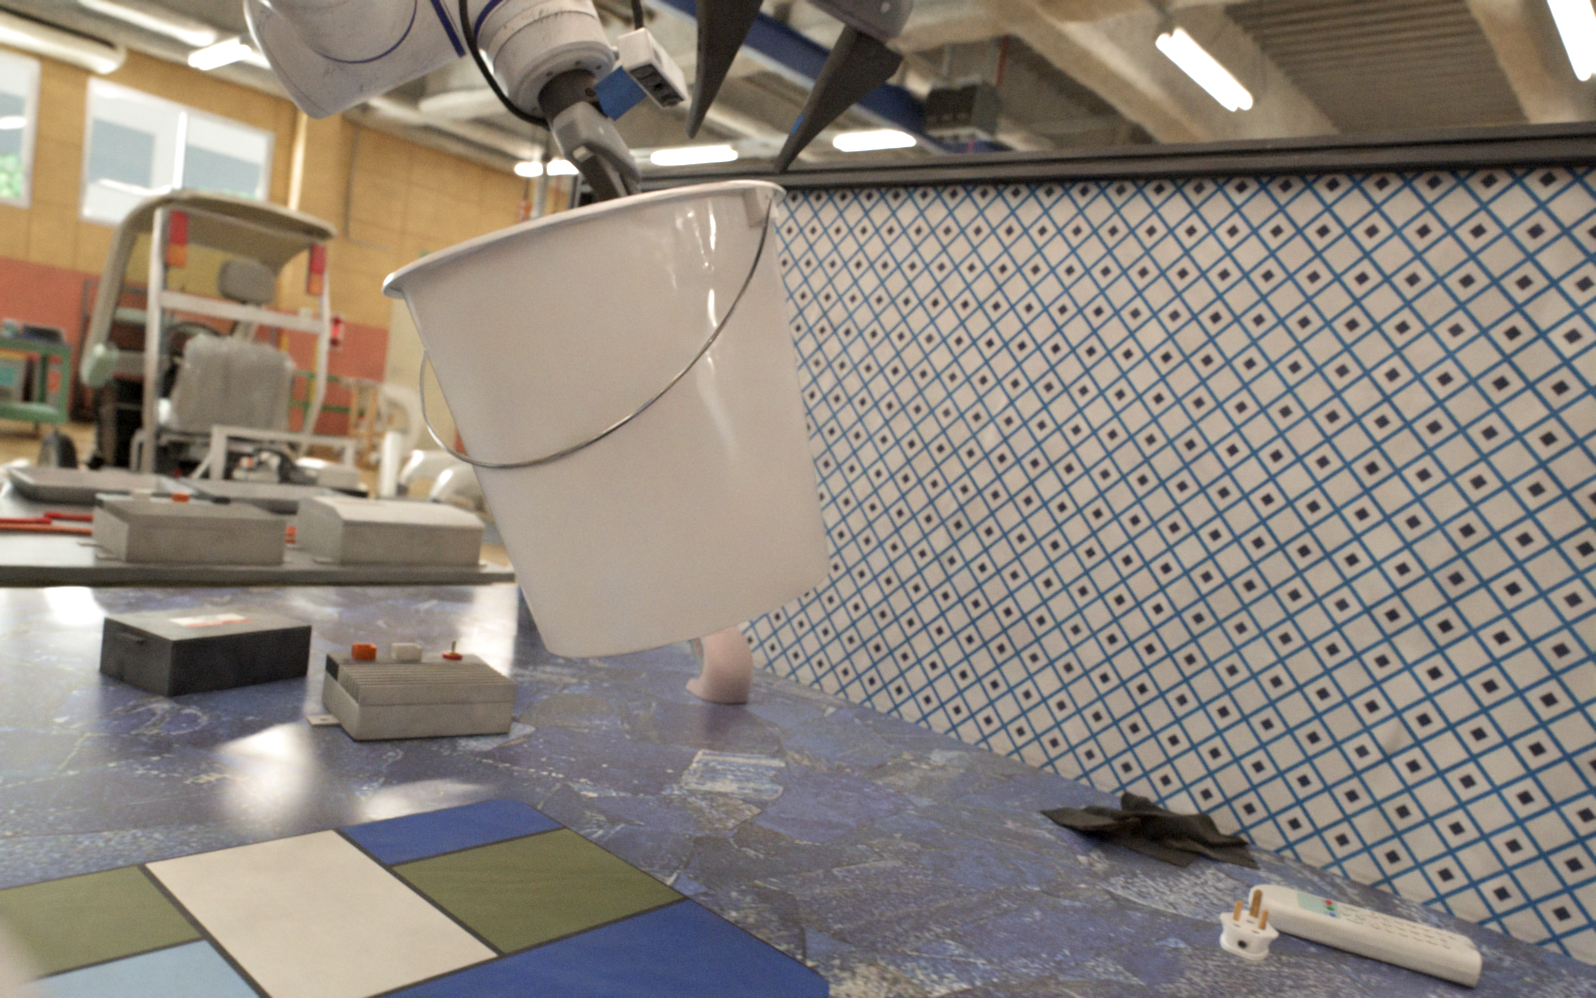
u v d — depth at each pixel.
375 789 0.874
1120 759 1.190
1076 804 1.135
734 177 1.555
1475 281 0.981
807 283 1.493
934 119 7.889
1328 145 1.035
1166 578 1.160
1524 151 0.933
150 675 1.018
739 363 0.671
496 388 0.653
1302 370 1.075
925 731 1.334
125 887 0.653
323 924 0.647
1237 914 0.837
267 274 4.911
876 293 1.416
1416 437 1.009
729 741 1.161
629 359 0.637
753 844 0.887
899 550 1.385
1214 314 1.132
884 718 1.365
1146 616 1.173
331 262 12.759
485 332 0.641
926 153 13.814
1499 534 0.965
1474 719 0.975
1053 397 1.249
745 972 0.672
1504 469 0.964
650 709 1.235
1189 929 0.856
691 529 0.667
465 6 0.813
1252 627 1.101
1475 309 0.980
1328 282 1.060
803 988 0.664
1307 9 8.241
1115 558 1.197
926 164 1.334
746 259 0.675
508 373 0.645
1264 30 8.676
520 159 14.117
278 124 12.059
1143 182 1.184
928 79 9.225
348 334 13.061
